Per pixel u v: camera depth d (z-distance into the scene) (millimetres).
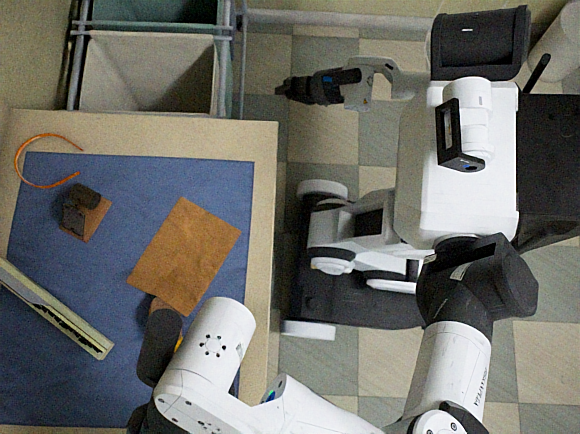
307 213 1815
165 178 1091
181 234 1059
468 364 606
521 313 655
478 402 581
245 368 995
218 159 1105
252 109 2132
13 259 1038
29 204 1069
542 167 730
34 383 977
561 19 2069
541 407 1853
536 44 2155
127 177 1089
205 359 464
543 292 1962
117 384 981
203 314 511
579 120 742
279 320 1911
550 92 2187
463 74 832
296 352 1882
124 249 1049
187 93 1646
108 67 1486
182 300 1014
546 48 2054
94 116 1125
